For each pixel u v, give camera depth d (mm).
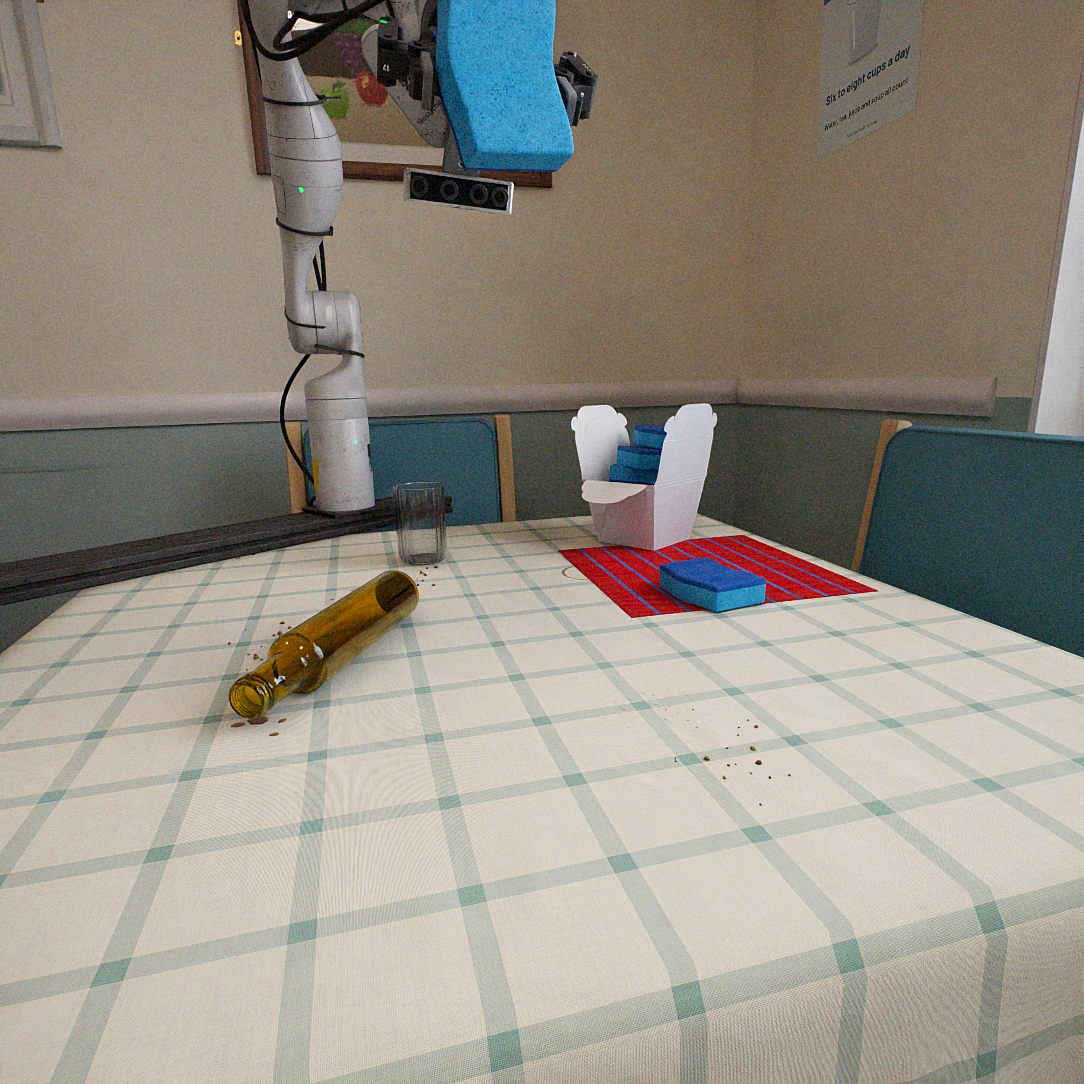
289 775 418
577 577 815
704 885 320
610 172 1541
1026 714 469
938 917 305
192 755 444
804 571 812
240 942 294
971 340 1087
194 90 1306
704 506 1799
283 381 1465
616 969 276
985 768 407
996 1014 315
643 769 415
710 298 1671
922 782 395
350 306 1010
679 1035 268
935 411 1156
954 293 1110
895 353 1240
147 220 1334
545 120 403
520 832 360
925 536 892
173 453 1441
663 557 890
